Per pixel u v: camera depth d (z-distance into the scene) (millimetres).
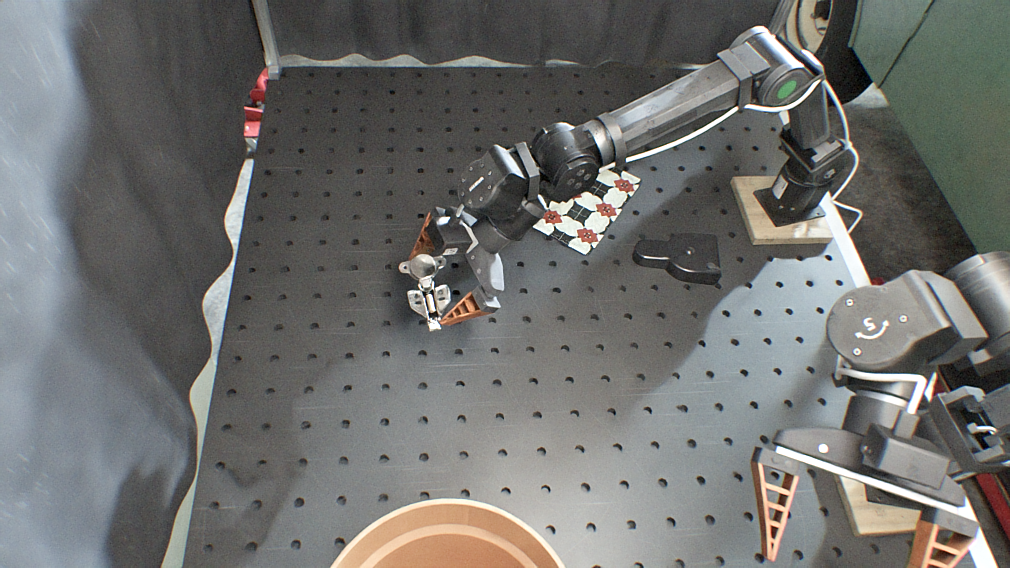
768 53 806
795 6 2626
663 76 1366
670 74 1371
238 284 1018
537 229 1116
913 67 1834
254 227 1081
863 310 481
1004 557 1724
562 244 1103
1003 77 1541
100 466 644
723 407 955
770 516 871
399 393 935
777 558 841
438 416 920
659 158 1231
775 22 1286
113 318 662
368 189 1143
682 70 1381
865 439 487
